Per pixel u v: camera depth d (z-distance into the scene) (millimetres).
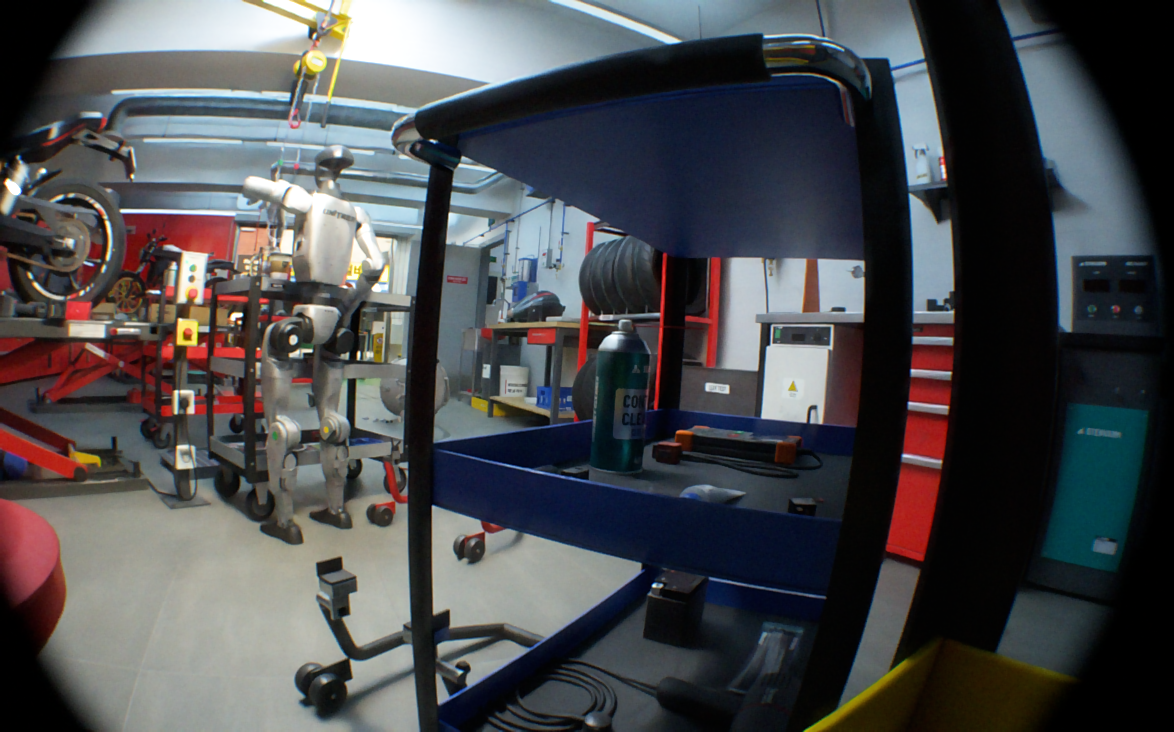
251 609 1037
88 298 1551
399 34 2741
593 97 296
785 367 2016
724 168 488
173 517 1478
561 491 401
